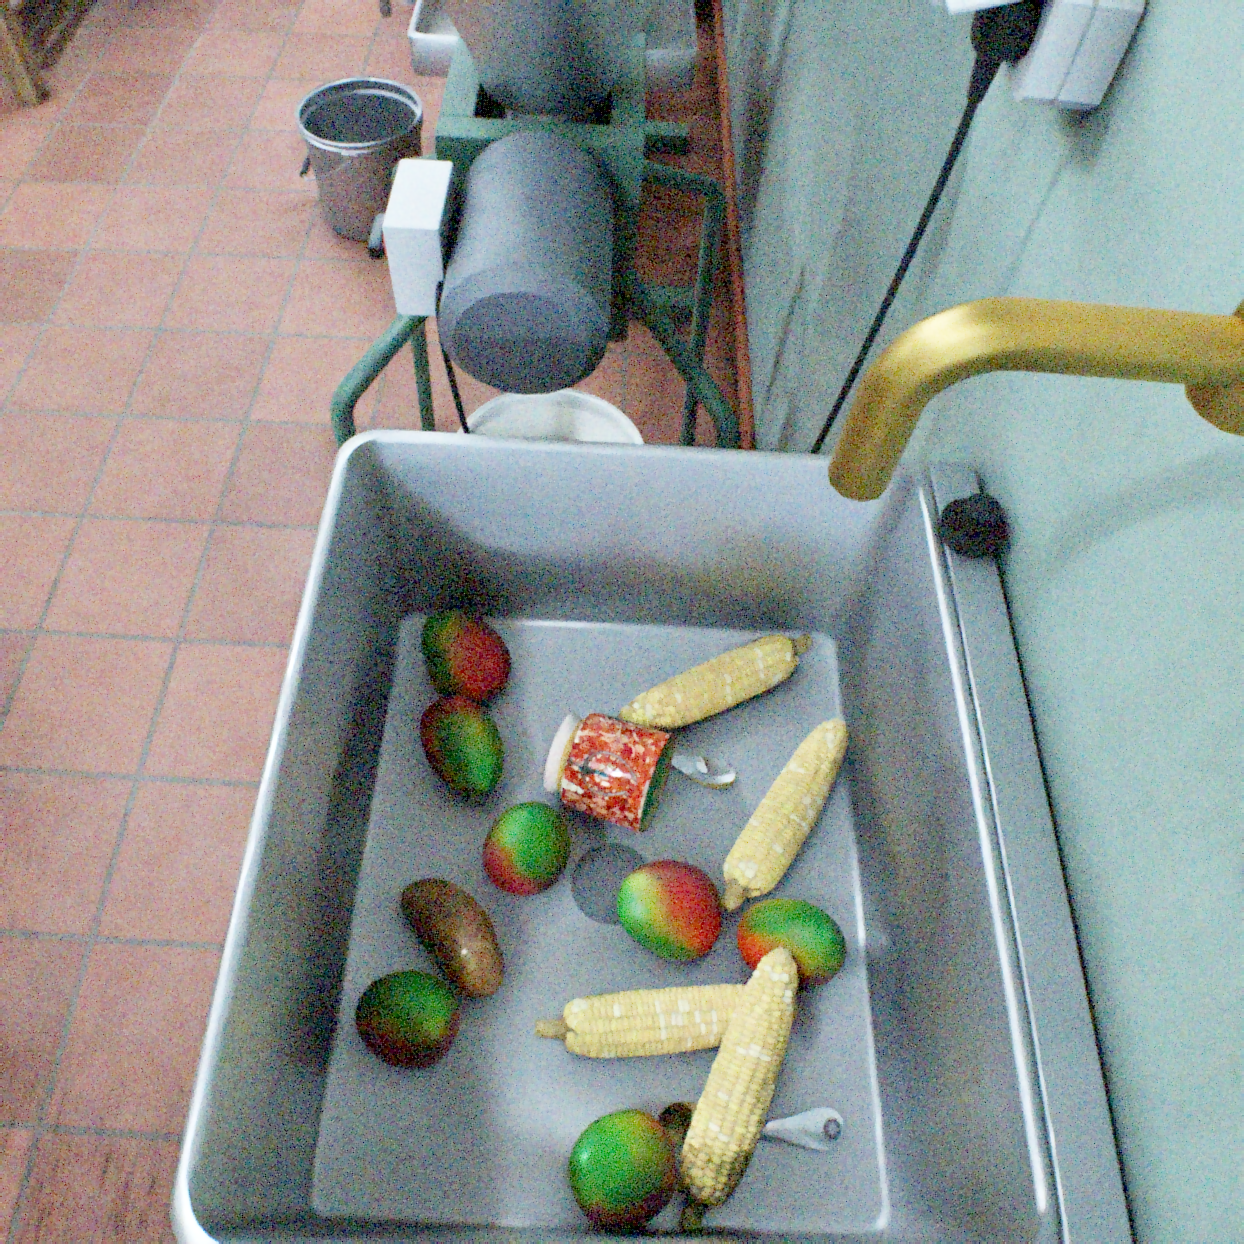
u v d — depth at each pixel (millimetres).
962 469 711
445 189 840
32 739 1438
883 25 1020
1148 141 503
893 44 982
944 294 810
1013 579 653
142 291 1978
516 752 835
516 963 740
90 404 1803
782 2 1653
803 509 753
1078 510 568
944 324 272
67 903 1312
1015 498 656
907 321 906
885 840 731
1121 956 494
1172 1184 433
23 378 1830
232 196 2162
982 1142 524
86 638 1536
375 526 768
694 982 740
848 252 1137
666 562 821
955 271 786
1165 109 487
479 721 777
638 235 2161
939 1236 556
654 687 840
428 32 1705
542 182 830
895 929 695
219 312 1955
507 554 816
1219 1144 403
